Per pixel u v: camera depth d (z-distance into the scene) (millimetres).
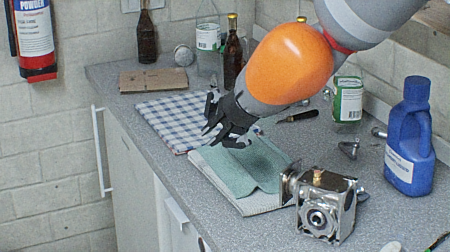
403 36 1708
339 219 1310
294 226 1409
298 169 1403
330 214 1315
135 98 2027
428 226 1390
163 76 2154
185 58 2241
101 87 2111
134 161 1990
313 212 1340
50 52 2092
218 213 1460
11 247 2437
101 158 2449
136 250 2209
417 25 1647
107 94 2060
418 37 1653
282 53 1108
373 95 1886
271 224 1418
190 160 1662
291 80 1116
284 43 1106
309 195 1343
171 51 2391
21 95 2238
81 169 2433
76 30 2231
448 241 1340
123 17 2279
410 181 1475
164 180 1626
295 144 1738
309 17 2128
